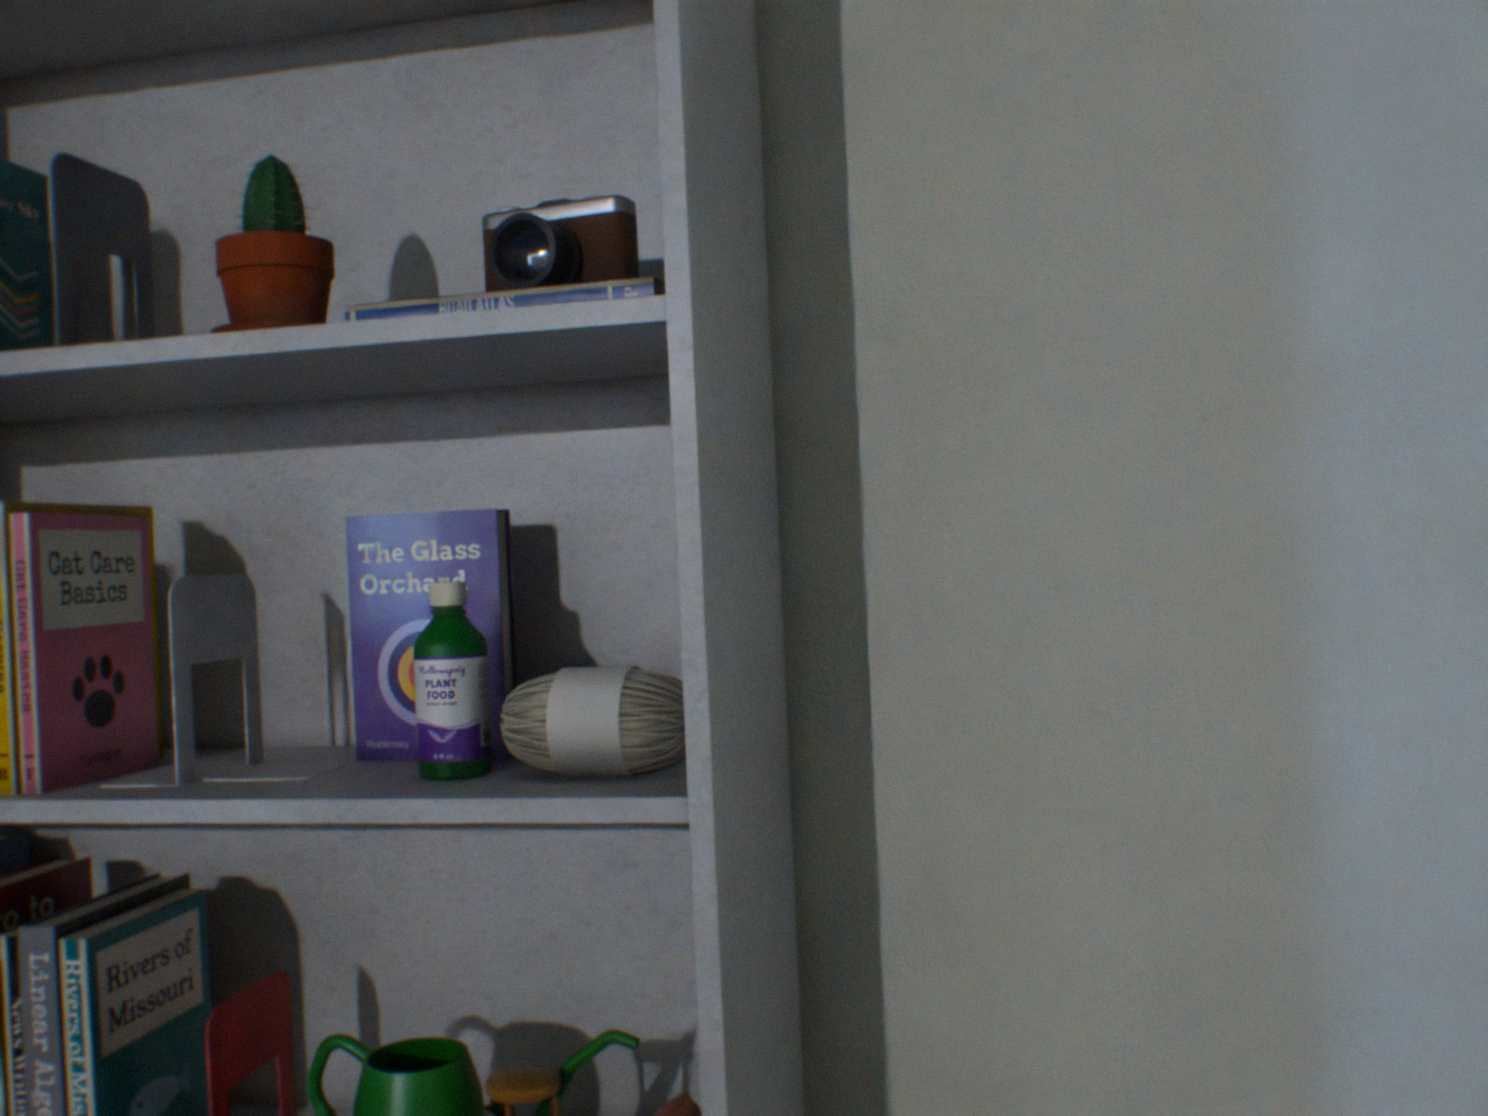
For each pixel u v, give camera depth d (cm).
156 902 116.9
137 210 117.7
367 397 127.9
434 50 126.3
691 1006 122.2
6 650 106.9
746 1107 98.7
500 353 105.0
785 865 118.1
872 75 121.5
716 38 104.6
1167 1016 117.2
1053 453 118.7
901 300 121.2
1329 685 114.4
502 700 115.1
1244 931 115.9
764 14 123.4
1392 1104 113.6
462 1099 104.8
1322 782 114.5
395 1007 128.0
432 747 104.9
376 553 117.5
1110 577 117.9
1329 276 114.0
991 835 120.1
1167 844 117.1
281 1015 118.0
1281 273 114.8
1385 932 113.6
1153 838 117.3
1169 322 116.7
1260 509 115.3
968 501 120.2
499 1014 125.9
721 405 100.7
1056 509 118.7
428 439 126.8
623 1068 123.6
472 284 125.7
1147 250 117.0
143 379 109.9
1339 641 114.2
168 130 131.9
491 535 115.1
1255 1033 115.8
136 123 132.6
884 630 121.8
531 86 124.4
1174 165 116.5
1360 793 113.9
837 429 122.5
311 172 128.9
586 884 124.1
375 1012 128.4
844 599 122.5
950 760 120.7
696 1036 122.2
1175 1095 117.1
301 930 129.8
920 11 120.6
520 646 125.1
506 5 123.6
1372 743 113.7
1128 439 117.4
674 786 98.2
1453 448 112.2
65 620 110.5
